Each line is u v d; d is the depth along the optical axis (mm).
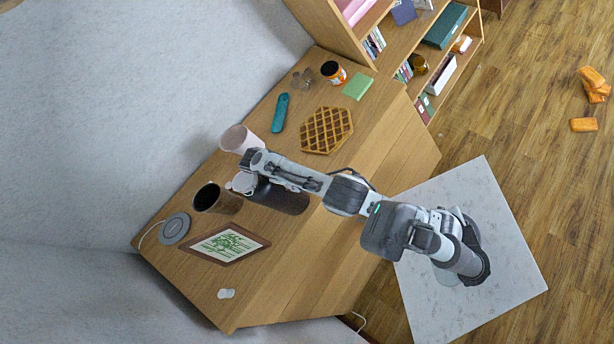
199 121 1067
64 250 856
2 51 673
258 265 927
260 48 1164
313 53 1324
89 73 799
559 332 1407
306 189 626
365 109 1159
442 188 1163
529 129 1906
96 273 843
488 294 983
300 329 1178
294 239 954
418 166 1580
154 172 1002
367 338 1427
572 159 1788
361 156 1123
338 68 1176
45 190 802
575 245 1572
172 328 812
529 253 1028
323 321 1352
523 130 1907
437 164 1855
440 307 979
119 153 908
